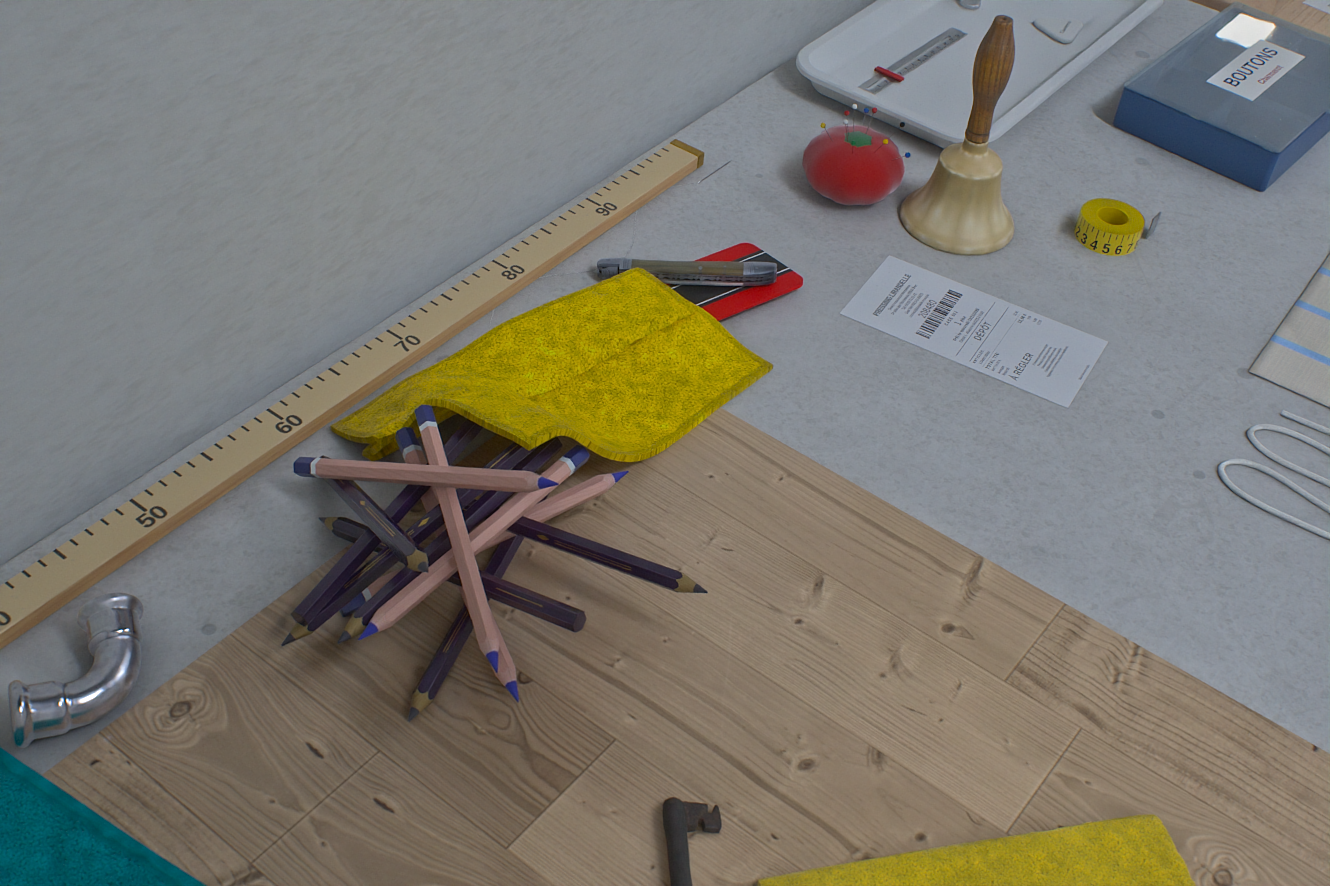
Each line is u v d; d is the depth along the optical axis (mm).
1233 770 761
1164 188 1152
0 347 760
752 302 999
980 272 1057
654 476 887
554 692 769
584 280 1021
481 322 982
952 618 823
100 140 750
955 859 701
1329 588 859
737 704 771
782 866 705
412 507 808
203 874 683
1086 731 773
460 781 727
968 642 811
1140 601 842
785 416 935
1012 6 1347
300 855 693
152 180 789
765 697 776
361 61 872
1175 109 1231
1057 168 1162
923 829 725
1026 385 971
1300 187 1165
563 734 751
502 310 992
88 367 814
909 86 1232
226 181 831
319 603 764
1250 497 904
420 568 721
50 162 732
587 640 795
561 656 786
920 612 824
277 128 843
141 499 834
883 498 888
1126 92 1189
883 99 1172
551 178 1086
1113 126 1213
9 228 731
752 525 864
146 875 676
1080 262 1074
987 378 974
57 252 761
